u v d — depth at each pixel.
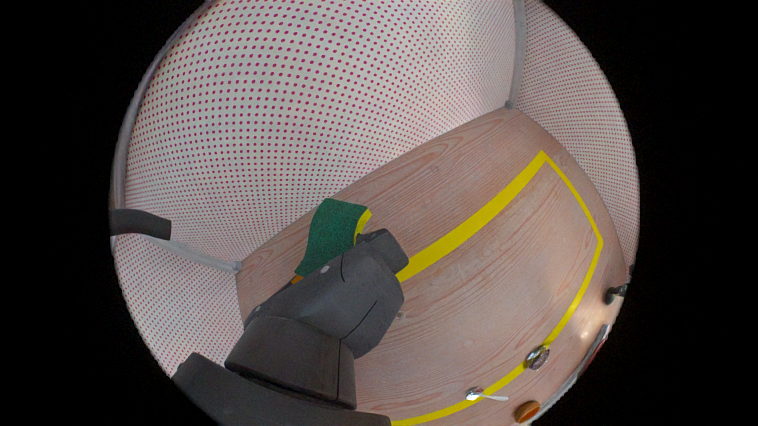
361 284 0.063
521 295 0.204
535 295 0.184
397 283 0.083
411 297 0.297
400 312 0.287
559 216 0.223
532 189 0.292
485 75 0.305
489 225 0.307
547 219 0.242
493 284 0.247
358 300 0.059
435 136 0.475
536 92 0.266
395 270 0.101
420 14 0.131
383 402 0.165
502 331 0.184
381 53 0.208
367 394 0.187
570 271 0.146
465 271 0.284
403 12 0.126
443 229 0.343
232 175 0.259
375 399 0.174
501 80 0.330
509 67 0.272
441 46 0.211
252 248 0.484
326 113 0.279
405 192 0.418
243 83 0.141
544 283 0.184
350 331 0.052
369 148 0.408
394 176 0.453
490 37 0.168
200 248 0.318
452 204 0.362
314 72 0.197
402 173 0.450
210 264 0.355
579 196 0.192
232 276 0.464
